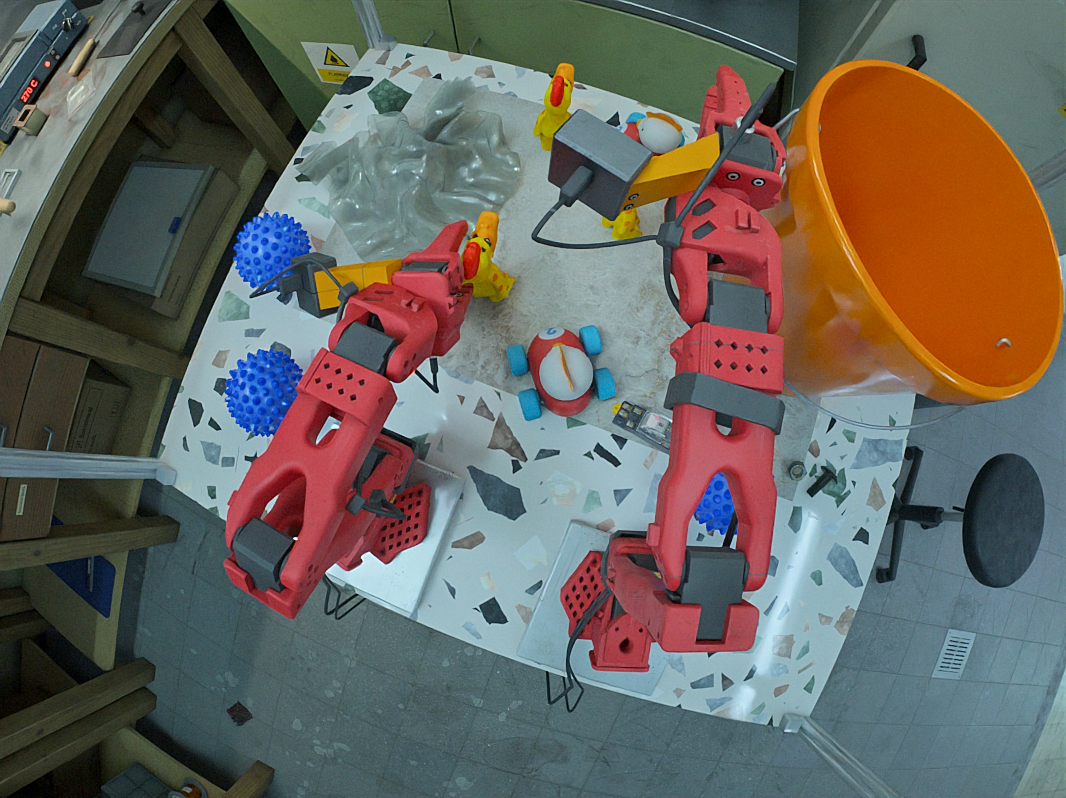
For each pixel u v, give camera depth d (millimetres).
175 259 1132
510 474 481
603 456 484
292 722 1211
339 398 260
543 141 512
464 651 1261
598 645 379
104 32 616
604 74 767
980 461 1334
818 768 1178
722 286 231
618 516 475
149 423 1181
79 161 595
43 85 602
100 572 1104
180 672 1222
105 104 594
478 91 548
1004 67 371
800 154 246
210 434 485
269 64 941
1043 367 216
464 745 1213
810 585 462
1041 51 314
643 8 590
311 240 518
